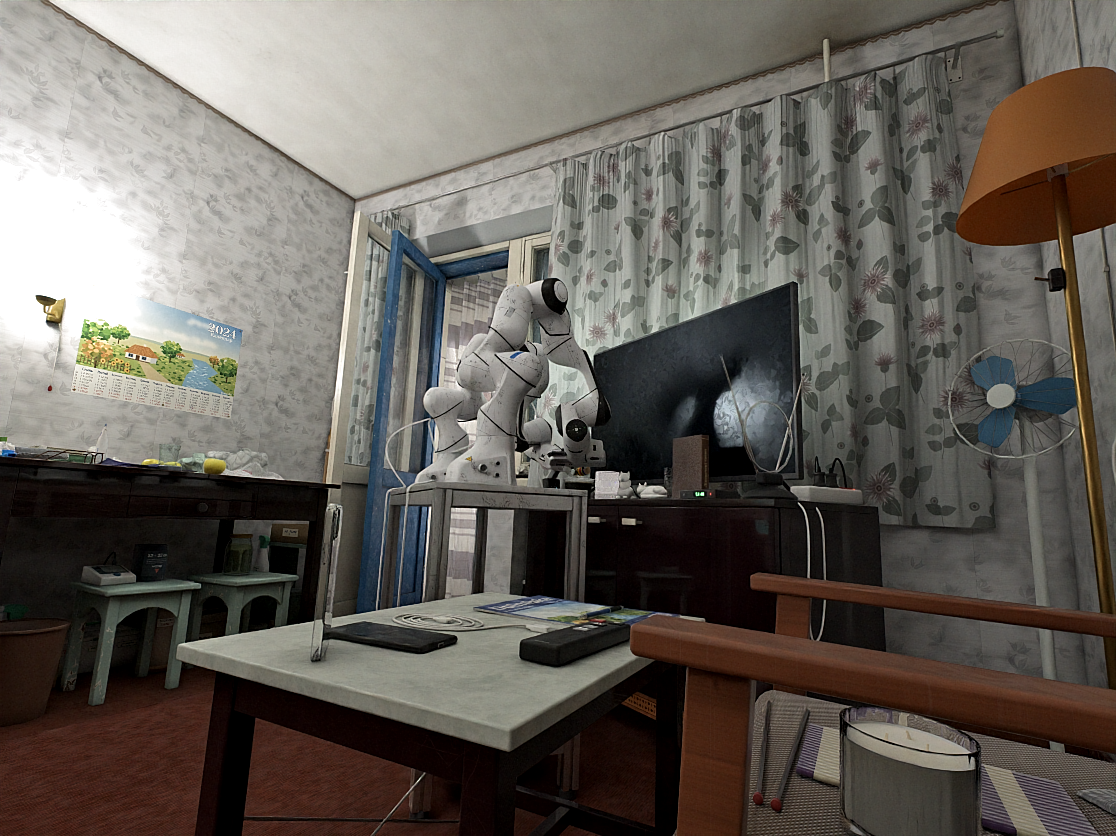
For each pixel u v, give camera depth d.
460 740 0.493
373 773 1.431
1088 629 0.730
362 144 3.252
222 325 2.989
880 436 2.045
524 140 3.157
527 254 3.221
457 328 3.719
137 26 2.503
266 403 3.193
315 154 3.363
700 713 0.439
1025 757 0.680
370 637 0.684
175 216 2.804
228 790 0.628
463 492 1.348
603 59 2.576
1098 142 0.975
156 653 2.228
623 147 2.676
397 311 3.096
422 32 2.471
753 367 1.692
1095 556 1.005
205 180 2.943
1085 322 1.642
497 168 3.276
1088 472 1.024
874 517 1.476
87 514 1.790
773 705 0.795
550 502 1.425
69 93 2.442
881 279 2.092
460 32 2.463
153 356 2.689
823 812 0.510
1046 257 1.943
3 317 2.221
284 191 3.353
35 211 2.323
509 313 1.663
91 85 2.515
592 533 1.840
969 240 1.265
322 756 1.515
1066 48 1.684
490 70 2.668
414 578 3.304
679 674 0.926
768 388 1.637
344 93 2.856
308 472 3.416
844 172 2.240
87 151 2.491
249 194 3.156
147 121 2.710
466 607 0.978
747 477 1.662
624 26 2.398
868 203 2.161
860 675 0.373
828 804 0.526
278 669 0.567
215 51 2.624
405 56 2.606
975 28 2.218
